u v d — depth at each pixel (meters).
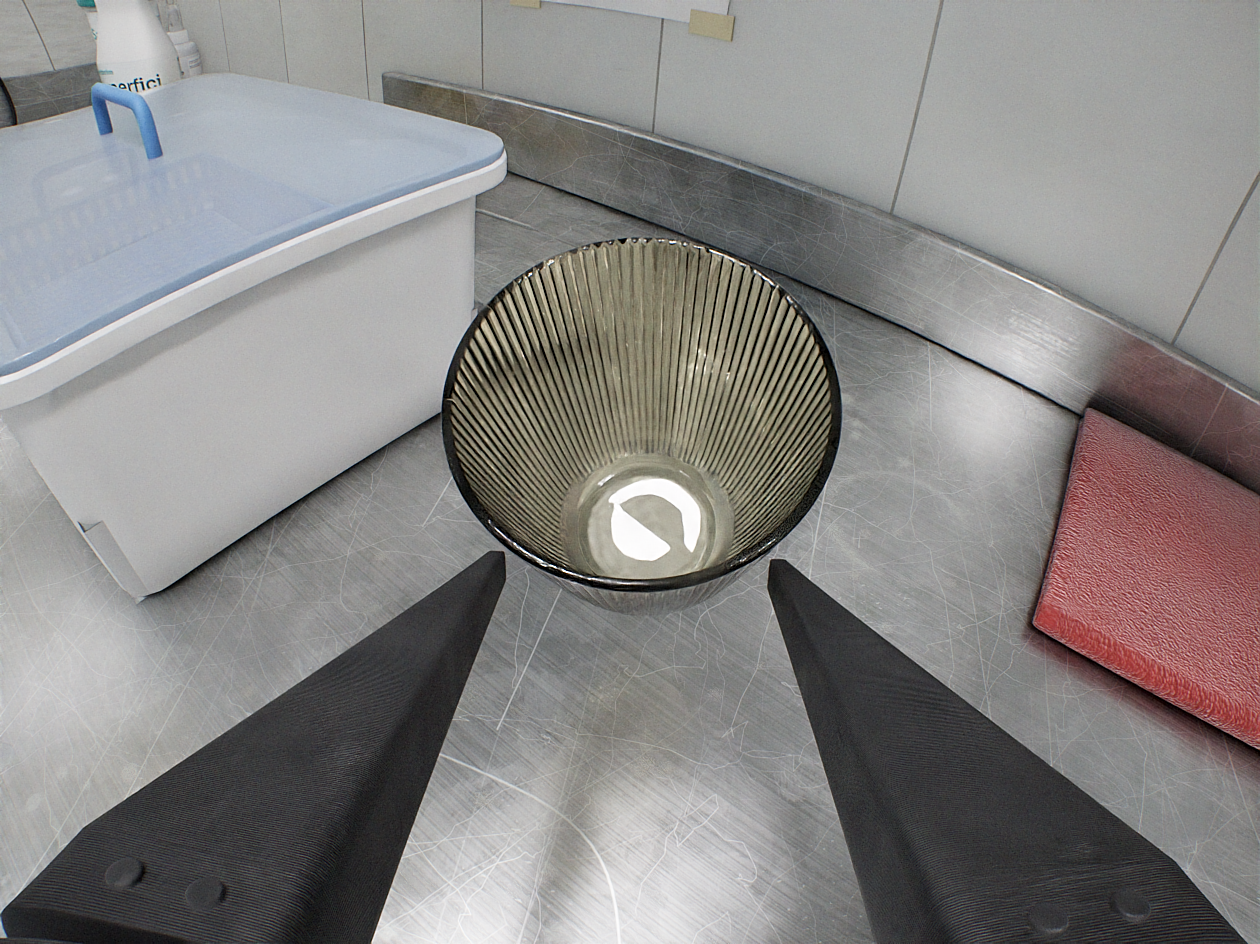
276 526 0.303
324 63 0.733
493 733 0.243
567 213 0.561
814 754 0.244
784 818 0.226
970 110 0.371
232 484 0.274
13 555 0.273
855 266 0.465
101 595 0.264
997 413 0.405
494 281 0.471
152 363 0.216
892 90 0.395
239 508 0.284
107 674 0.238
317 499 0.317
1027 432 0.394
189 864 0.064
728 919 0.201
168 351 0.219
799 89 0.434
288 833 0.072
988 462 0.370
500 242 0.515
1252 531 0.319
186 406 0.237
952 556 0.318
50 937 0.056
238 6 0.784
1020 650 0.281
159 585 0.265
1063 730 0.252
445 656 0.121
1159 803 0.227
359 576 0.287
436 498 0.323
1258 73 0.264
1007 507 0.345
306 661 0.256
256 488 0.287
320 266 0.255
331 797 0.079
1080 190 0.354
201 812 0.072
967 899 0.064
